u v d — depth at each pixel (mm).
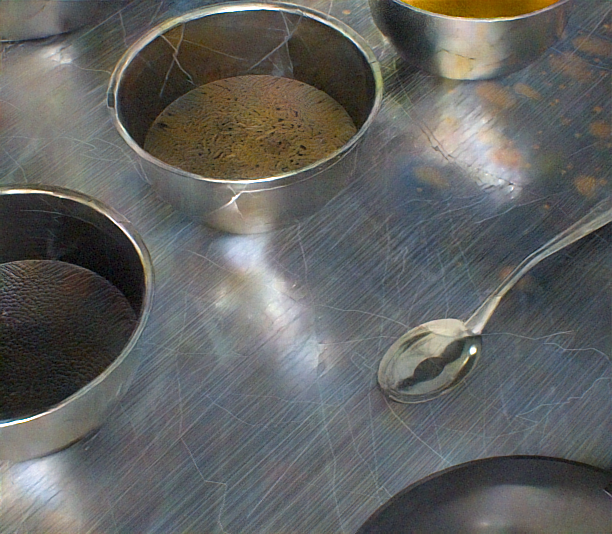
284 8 466
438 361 410
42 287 414
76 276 419
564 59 506
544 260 437
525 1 506
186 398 404
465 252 441
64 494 382
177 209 442
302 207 433
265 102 470
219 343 418
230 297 431
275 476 384
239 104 470
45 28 517
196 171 448
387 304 427
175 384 408
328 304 427
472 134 479
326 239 446
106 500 380
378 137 480
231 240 448
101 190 466
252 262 441
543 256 417
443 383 402
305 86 478
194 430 396
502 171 466
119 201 462
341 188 444
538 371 407
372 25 524
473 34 468
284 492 380
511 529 351
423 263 438
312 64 477
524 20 464
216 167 448
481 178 464
